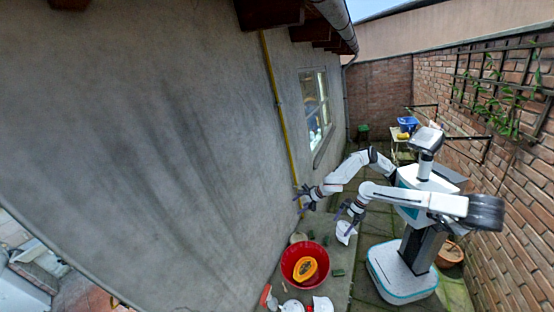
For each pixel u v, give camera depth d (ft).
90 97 0.909
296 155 3.987
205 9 1.645
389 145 11.668
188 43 1.515
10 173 0.613
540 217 1.941
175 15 1.364
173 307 1.374
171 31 1.352
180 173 1.521
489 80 3.145
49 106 0.741
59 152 0.788
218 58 1.869
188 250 1.567
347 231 2.436
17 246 5.543
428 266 3.483
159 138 1.340
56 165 0.776
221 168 1.985
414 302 3.668
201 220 1.724
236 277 2.190
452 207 1.378
